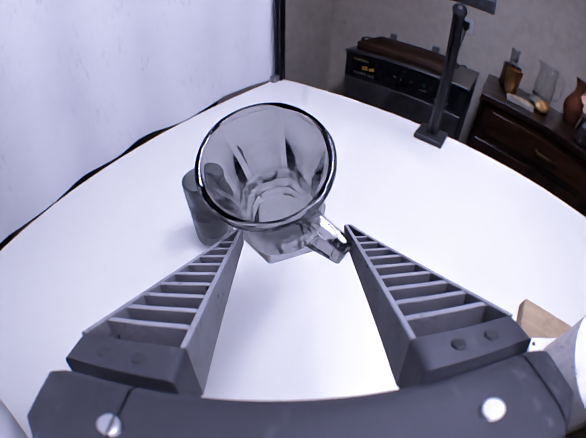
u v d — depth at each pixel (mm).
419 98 1087
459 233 359
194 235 352
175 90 512
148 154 480
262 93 659
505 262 321
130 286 295
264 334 267
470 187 431
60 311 258
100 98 394
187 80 523
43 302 262
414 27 1254
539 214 389
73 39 296
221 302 108
